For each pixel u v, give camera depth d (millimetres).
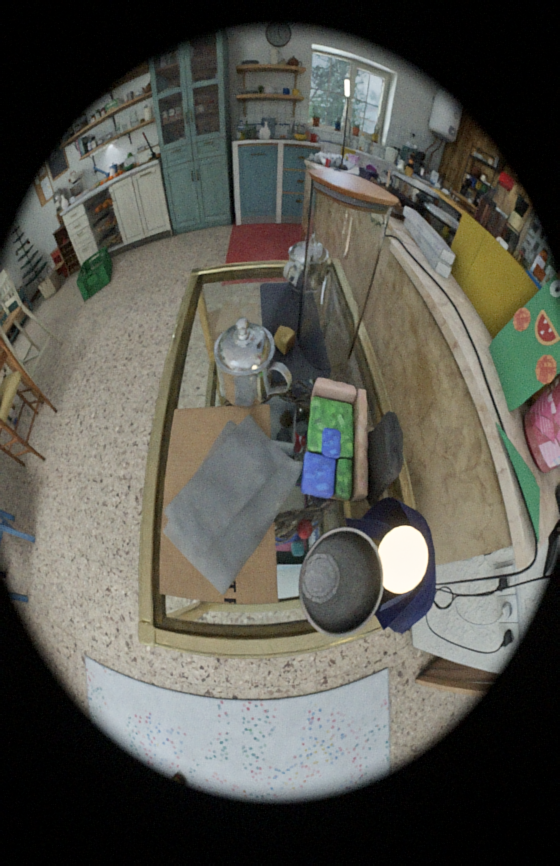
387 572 173
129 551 811
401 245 388
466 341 255
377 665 623
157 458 308
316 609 204
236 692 583
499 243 208
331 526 927
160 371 1276
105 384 1229
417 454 401
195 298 496
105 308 1633
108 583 719
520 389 180
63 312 1713
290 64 1078
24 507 759
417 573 157
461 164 1398
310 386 665
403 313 421
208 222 2261
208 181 1846
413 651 626
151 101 1182
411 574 157
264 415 347
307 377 382
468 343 254
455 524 270
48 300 1952
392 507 281
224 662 645
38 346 1474
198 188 1876
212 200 2029
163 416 340
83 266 1788
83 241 1810
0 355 537
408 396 432
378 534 242
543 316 135
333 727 494
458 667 410
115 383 1233
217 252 1959
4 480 789
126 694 477
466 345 251
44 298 2021
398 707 500
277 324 438
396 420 261
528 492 136
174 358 395
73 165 1286
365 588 181
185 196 1917
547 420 134
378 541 560
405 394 444
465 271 320
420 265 347
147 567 238
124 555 798
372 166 942
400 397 466
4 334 725
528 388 164
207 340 717
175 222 2120
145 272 1868
